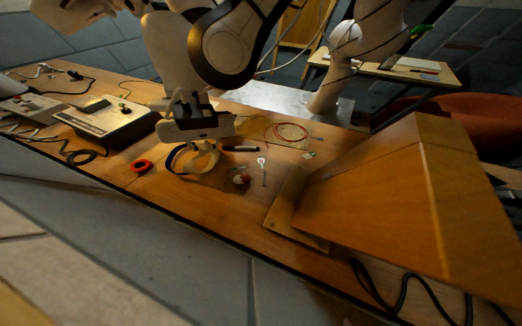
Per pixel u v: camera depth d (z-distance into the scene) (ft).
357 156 0.659
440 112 3.729
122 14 3.507
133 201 1.142
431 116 0.459
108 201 0.897
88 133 1.332
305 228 0.745
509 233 0.249
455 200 0.284
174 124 0.982
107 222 0.620
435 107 4.413
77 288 0.291
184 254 0.617
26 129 1.660
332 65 1.749
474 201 0.284
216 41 0.521
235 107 2.025
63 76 2.491
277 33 6.856
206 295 0.423
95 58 3.498
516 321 0.801
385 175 0.435
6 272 0.268
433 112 3.818
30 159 1.136
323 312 0.608
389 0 1.028
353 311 0.749
